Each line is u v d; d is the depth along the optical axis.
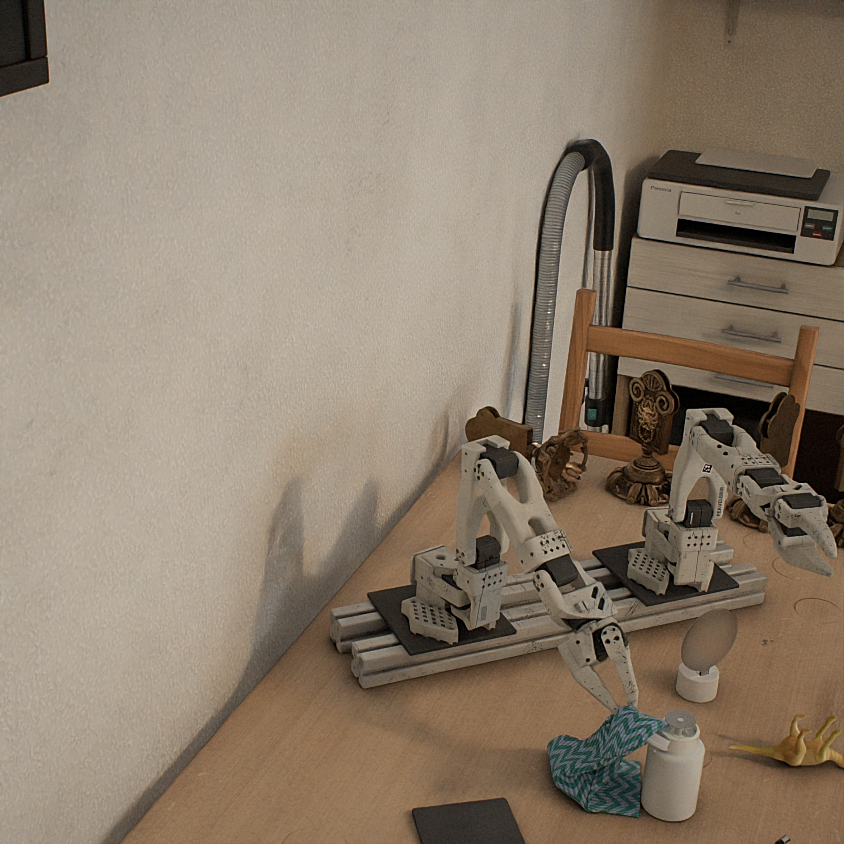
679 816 1.423
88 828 1.349
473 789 1.459
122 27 1.145
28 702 1.207
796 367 2.221
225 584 1.533
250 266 1.443
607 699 1.426
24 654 1.187
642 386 2.032
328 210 1.600
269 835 1.383
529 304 2.498
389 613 1.671
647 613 1.749
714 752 1.532
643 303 3.114
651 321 3.123
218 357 1.415
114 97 1.154
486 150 2.100
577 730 1.557
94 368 1.204
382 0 1.630
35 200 1.080
